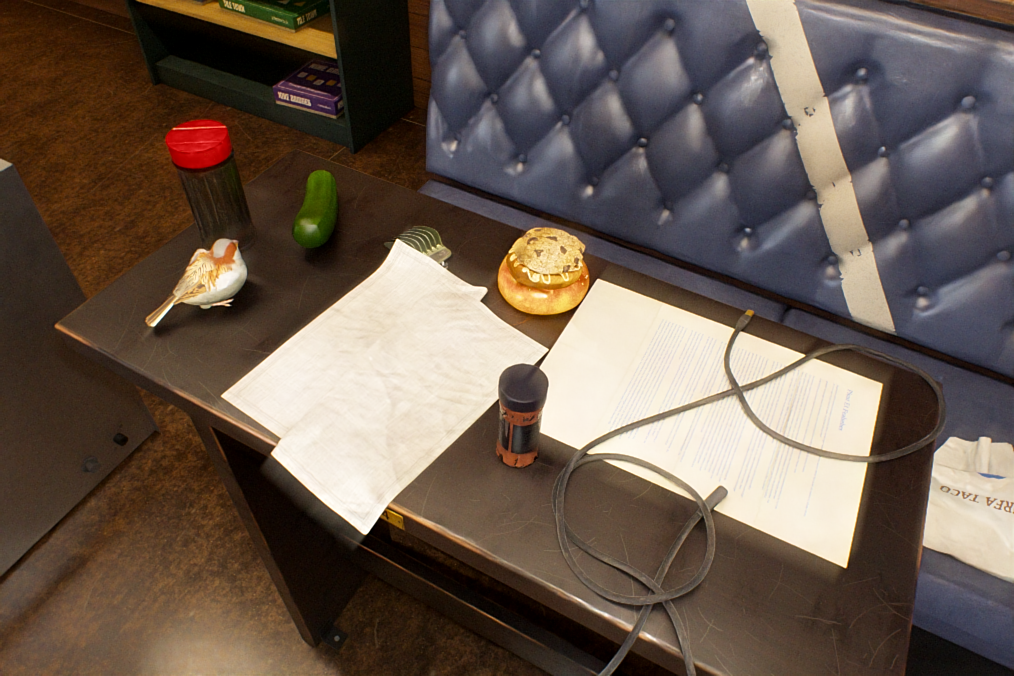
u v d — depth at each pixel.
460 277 0.841
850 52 0.986
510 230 0.905
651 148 1.224
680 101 1.153
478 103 1.334
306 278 0.831
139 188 2.660
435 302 0.796
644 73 1.145
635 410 0.714
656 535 0.621
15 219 1.302
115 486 1.792
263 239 0.877
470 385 0.727
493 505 0.636
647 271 1.317
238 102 3.036
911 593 0.590
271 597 1.613
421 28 2.852
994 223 1.033
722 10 1.032
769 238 1.206
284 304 0.800
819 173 1.104
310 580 1.374
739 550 0.613
